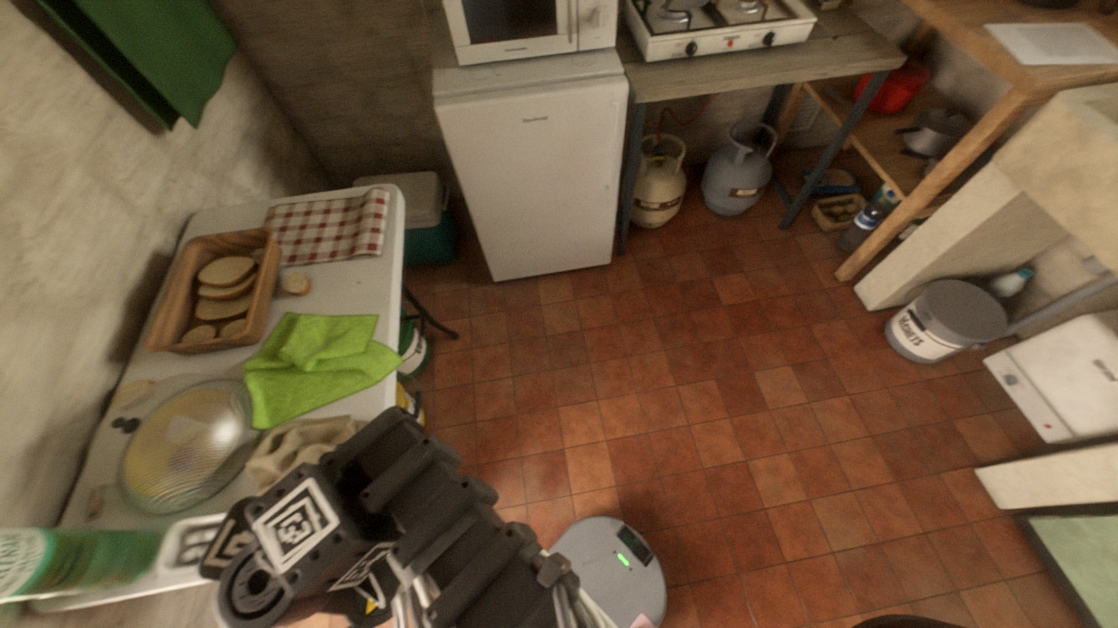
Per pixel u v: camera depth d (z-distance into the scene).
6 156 0.682
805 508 1.288
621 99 1.097
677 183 1.714
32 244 0.693
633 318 1.667
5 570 0.464
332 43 1.378
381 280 0.892
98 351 0.766
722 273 1.771
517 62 1.119
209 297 0.836
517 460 1.391
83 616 0.682
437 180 1.652
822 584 1.184
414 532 0.183
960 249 1.307
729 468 1.356
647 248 1.857
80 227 0.769
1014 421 1.408
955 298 1.396
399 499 0.198
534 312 1.698
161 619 0.794
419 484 0.201
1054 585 1.168
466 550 0.184
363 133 1.679
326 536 0.180
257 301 0.816
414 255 1.773
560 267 1.719
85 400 0.732
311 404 0.746
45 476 0.662
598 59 1.115
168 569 0.593
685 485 1.333
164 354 0.812
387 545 0.212
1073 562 1.066
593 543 1.114
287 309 0.859
